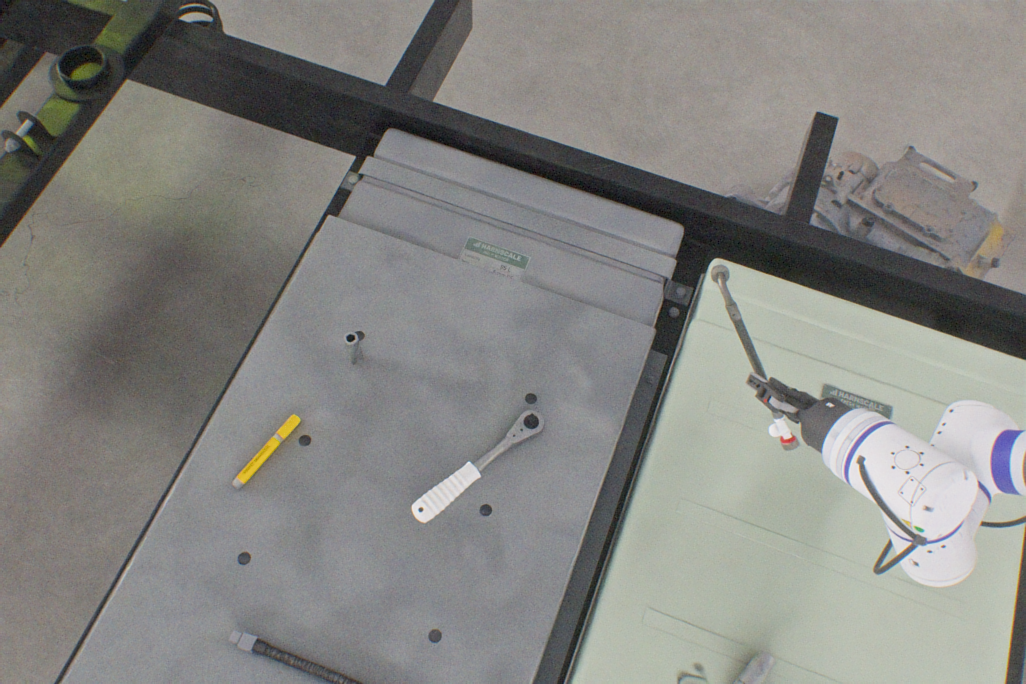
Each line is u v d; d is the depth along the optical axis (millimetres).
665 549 1413
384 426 1478
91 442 2036
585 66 2580
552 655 1407
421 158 1724
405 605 1355
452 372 1524
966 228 2103
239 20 2601
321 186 2363
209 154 2393
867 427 1186
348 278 1596
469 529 1408
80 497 1981
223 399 1492
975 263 2092
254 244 2279
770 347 1574
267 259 2261
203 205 2323
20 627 1859
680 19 2675
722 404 1523
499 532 1408
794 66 2613
